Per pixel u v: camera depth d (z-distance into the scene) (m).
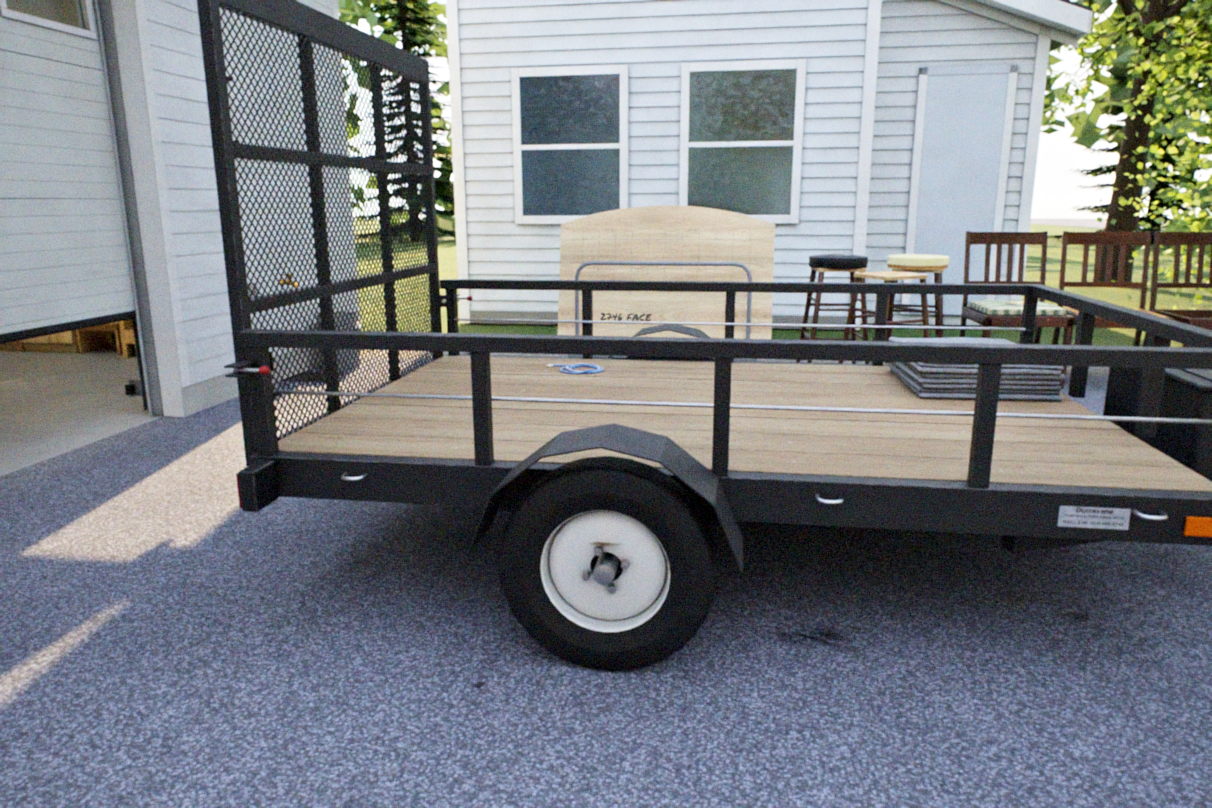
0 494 3.320
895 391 2.952
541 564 2.008
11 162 3.618
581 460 2.003
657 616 1.984
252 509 2.151
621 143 7.416
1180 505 1.890
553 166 7.574
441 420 2.587
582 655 2.030
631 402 2.095
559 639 2.028
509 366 3.435
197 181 4.566
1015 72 7.160
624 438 1.950
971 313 5.307
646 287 3.489
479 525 1.948
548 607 2.022
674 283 3.467
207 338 4.701
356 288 2.844
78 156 3.982
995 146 7.318
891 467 2.102
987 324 5.051
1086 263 5.372
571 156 7.529
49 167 3.817
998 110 7.251
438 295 3.614
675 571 1.949
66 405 4.798
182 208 4.448
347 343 2.121
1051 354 1.861
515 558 1.998
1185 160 6.590
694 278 5.356
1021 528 1.958
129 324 6.271
